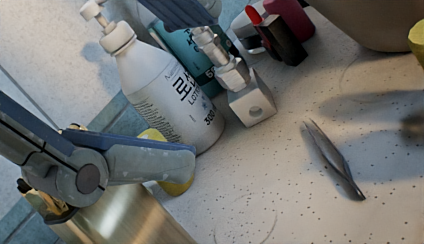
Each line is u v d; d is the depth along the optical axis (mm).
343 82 305
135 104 366
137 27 488
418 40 191
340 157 245
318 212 222
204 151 369
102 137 100
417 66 260
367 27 277
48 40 425
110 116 443
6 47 401
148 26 464
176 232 257
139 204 246
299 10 400
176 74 356
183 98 354
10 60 400
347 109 277
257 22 401
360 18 273
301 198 240
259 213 254
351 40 346
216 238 263
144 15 497
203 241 269
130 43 357
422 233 171
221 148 353
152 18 502
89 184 94
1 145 87
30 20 420
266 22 379
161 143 117
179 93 353
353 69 310
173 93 351
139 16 493
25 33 414
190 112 356
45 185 97
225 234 260
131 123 455
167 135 368
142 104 359
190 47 432
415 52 194
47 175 95
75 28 445
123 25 358
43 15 428
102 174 97
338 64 331
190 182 337
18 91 398
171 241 251
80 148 98
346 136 256
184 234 262
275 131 317
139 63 354
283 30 371
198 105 361
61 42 432
